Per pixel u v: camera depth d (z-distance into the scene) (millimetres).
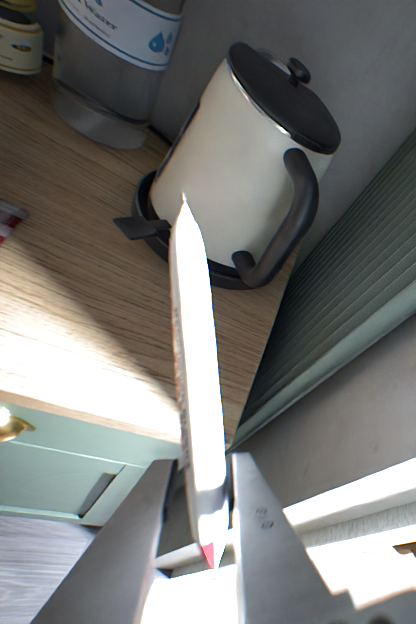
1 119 335
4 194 309
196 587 833
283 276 511
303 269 621
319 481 325
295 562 98
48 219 324
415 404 268
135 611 77
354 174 542
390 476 273
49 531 712
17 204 312
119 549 92
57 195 340
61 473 460
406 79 446
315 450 359
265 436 495
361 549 448
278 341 534
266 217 373
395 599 73
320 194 567
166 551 619
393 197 420
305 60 429
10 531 676
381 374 327
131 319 336
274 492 389
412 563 1320
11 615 634
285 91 317
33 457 391
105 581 83
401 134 497
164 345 347
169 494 119
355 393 349
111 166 395
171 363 344
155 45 339
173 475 129
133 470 431
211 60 428
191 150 329
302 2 388
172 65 431
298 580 92
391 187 453
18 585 654
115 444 364
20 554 672
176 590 805
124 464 414
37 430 334
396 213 389
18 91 359
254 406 474
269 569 94
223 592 870
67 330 296
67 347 291
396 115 478
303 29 406
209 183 337
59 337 290
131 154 421
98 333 311
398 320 299
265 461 452
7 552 663
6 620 627
